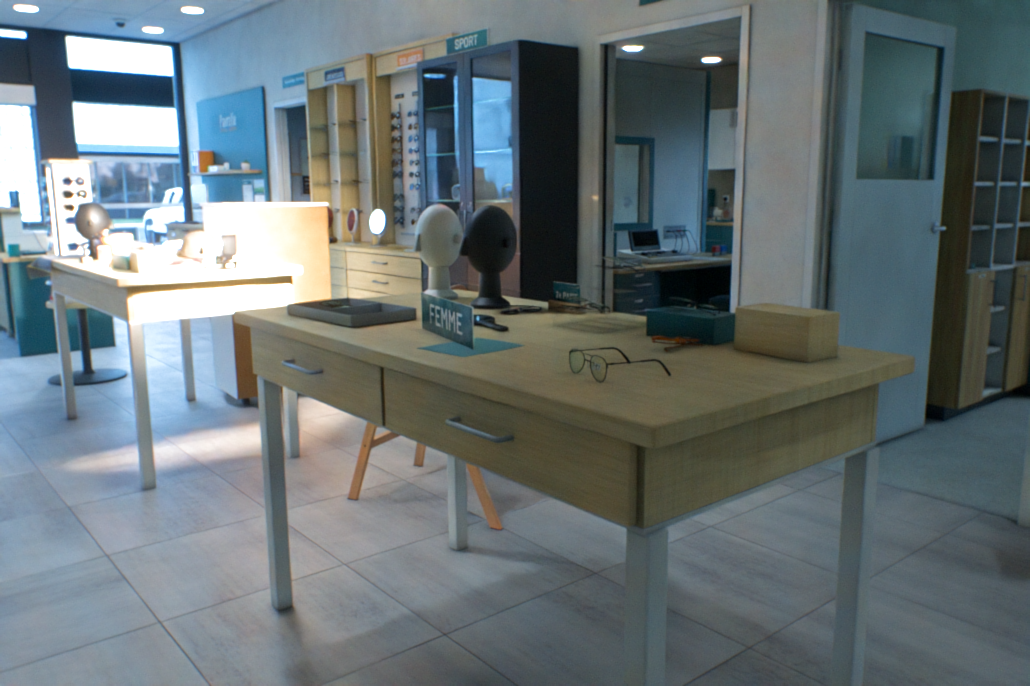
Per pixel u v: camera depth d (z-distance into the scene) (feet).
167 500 11.134
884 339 13.061
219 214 15.417
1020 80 16.784
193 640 7.639
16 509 10.845
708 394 4.457
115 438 13.976
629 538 4.248
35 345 21.162
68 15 25.883
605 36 14.387
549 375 4.940
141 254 11.279
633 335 6.296
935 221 13.534
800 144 11.829
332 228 22.811
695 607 8.192
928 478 11.815
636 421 3.947
